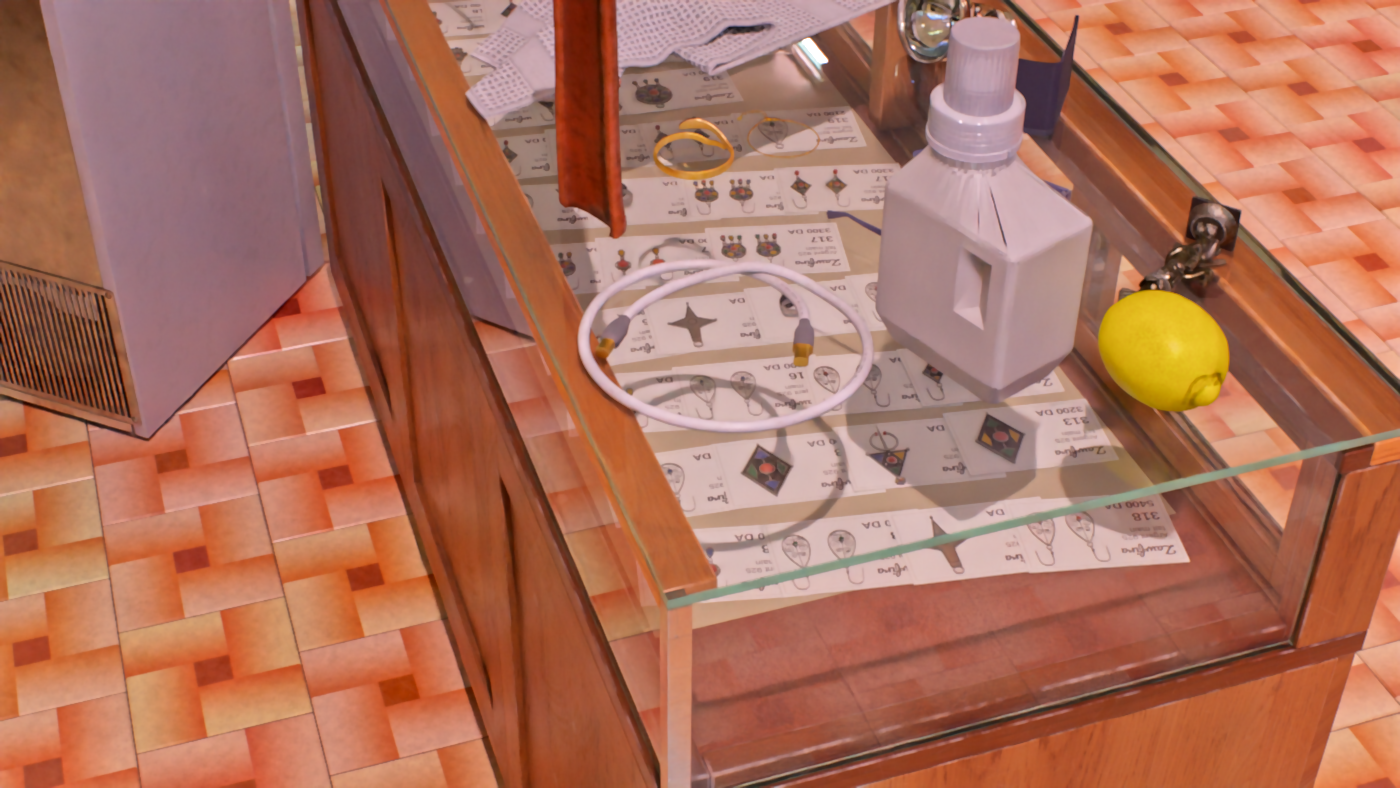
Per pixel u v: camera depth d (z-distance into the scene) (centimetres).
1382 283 291.1
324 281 288.6
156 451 257.3
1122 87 337.7
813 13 172.6
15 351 266.6
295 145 273.6
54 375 256.7
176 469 254.5
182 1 240.0
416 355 210.3
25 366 265.8
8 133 232.8
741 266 139.3
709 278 139.4
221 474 253.8
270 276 276.0
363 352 256.9
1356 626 139.7
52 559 240.8
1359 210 307.0
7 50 224.6
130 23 231.3
